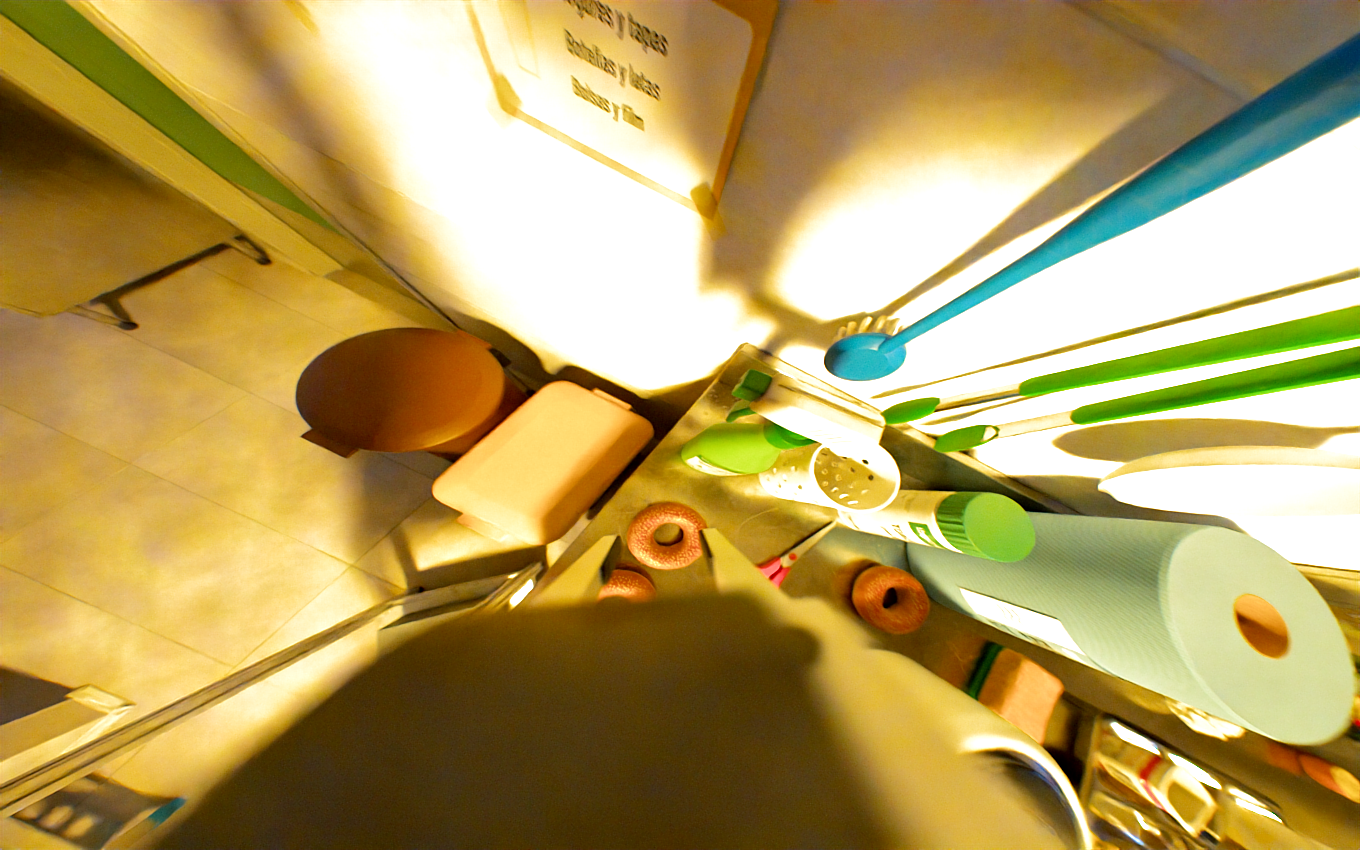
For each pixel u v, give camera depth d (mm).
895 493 281
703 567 356
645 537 325
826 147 158
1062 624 260
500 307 618
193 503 966
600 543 120
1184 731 405
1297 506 185
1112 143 118
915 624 349
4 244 801
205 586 914
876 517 341
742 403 175
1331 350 144
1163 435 223
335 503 1034
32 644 818
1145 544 239
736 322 323
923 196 159
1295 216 115
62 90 674
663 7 134
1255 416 184
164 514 946
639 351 509
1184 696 213
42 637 825
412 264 616
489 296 587
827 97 141
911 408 271
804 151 163
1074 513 357
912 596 362
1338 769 404
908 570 402
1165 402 167
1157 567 223
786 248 220
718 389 431
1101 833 349
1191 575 222
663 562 320
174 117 673
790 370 343
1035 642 298
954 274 186
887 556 402
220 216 1046
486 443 595
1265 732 194
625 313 412
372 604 973
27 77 641
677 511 337
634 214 252
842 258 208
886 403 337
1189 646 204
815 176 172
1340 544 242
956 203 155
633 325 433
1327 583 264
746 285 269
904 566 403
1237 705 197
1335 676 219
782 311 279
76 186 822
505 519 560
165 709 468
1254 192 114
